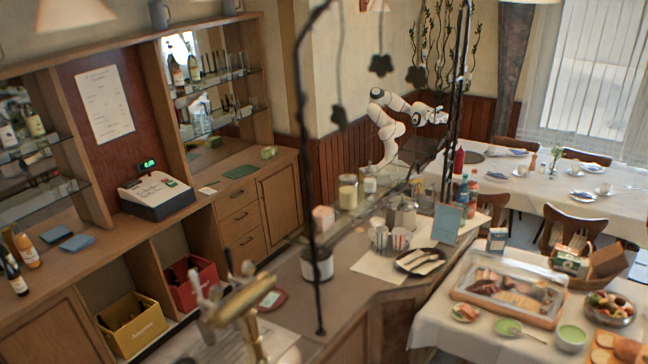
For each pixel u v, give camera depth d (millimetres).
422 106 3390
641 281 2628
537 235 4193
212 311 1570
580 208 3225
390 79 4313
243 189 3416
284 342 1988
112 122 2739
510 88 4245
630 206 3207
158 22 2593
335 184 4115
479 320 2289
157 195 2892
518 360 2150
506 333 2196
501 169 3725
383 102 3531
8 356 2282
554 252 2465
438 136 5104
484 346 2212
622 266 2331
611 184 3493
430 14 4351
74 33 2349
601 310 2174
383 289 2257
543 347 2130
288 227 4089
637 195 3346
